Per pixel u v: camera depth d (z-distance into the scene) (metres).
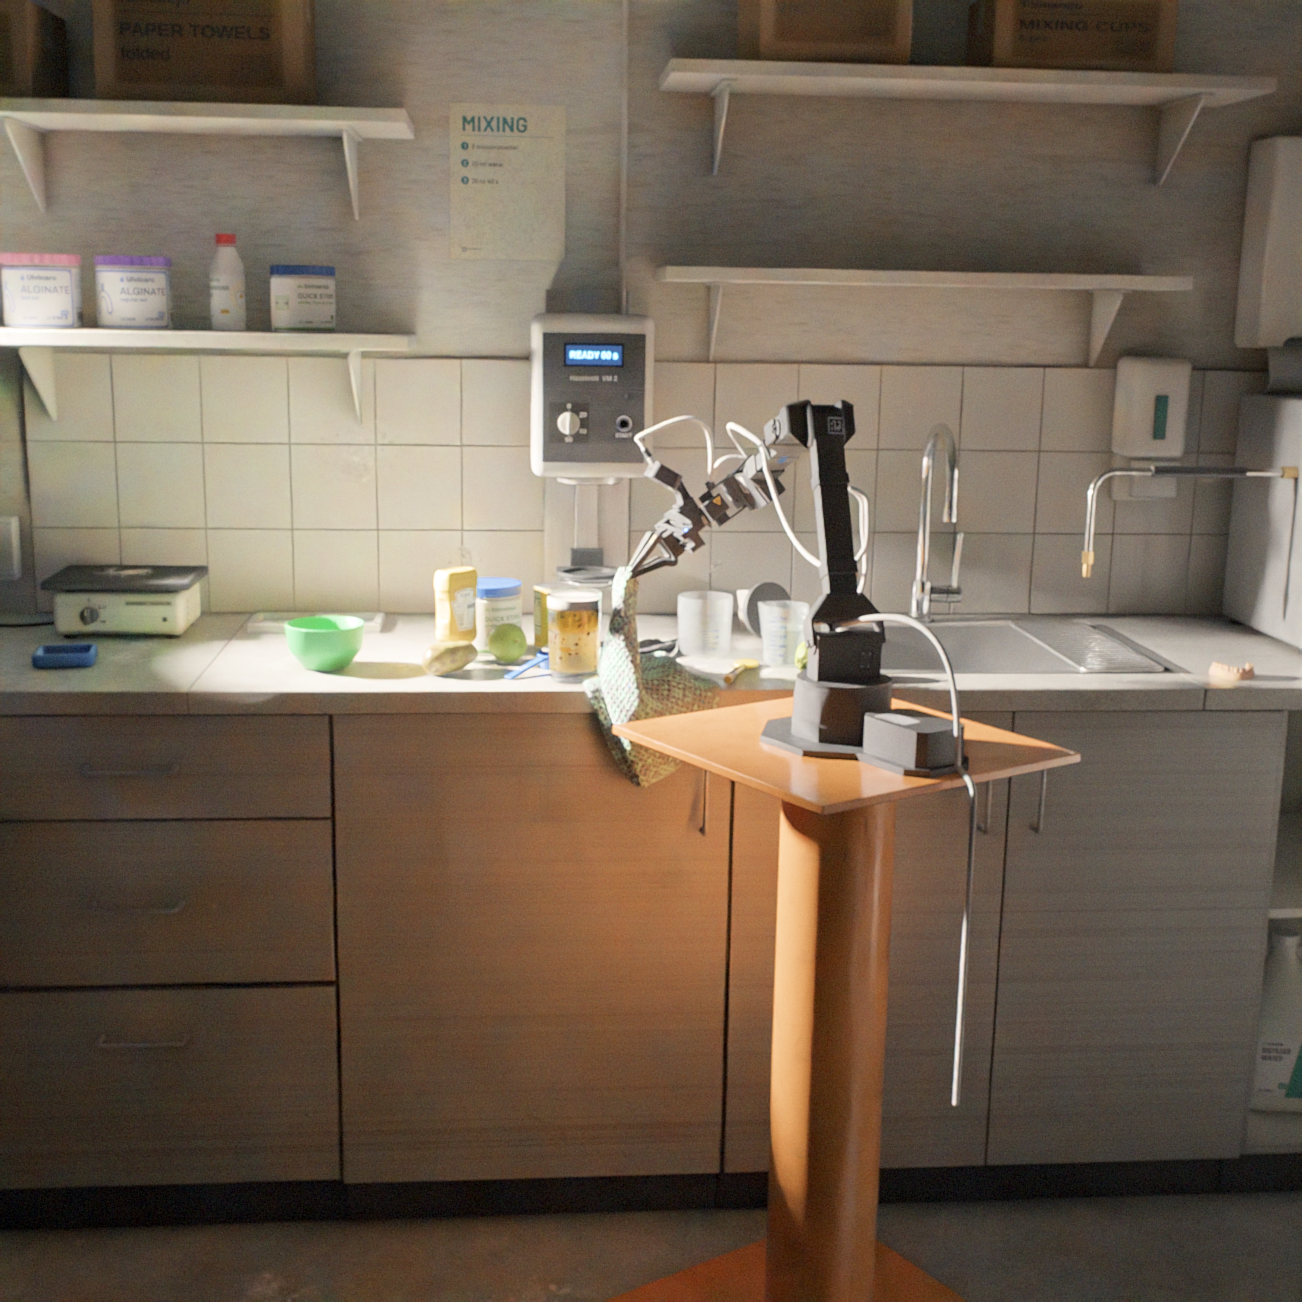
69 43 2.771
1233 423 3.067
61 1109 2.525
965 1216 2.723
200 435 2.911
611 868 2.522
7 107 2.541
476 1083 2.575
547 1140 2.605
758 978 2.580
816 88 2.792
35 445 2.891
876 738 2.040
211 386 2.895
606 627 2.917
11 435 2.893
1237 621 3.043
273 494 2.943
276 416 2.916
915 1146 2.663
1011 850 2.572
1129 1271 2.575
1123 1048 2.659
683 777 2.502
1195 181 2.979
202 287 2.870
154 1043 2.481
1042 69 2.699
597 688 2.436
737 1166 2.643
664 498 3.005
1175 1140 2.701
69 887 2.455
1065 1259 2.605
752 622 2.810
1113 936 2.617
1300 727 3.179
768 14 2.637
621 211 2.882
